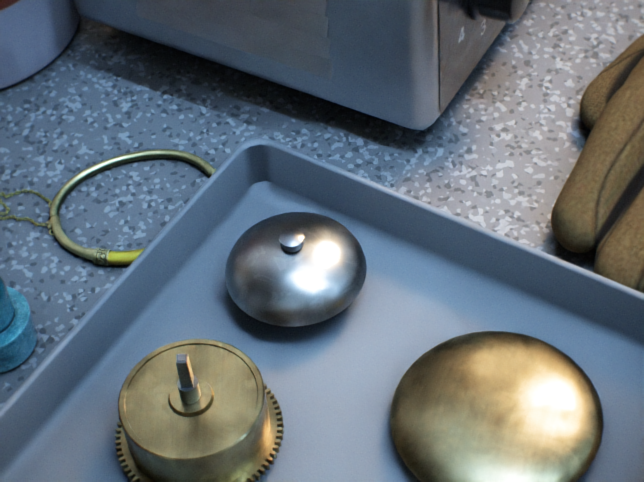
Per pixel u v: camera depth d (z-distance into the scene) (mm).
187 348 486
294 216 526
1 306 506
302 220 523
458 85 579
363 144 586
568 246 529
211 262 544
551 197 560
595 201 528
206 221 547
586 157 538
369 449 484
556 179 566
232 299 532
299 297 503
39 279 550
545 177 567
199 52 604
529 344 495
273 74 589
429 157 579
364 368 507
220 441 460
